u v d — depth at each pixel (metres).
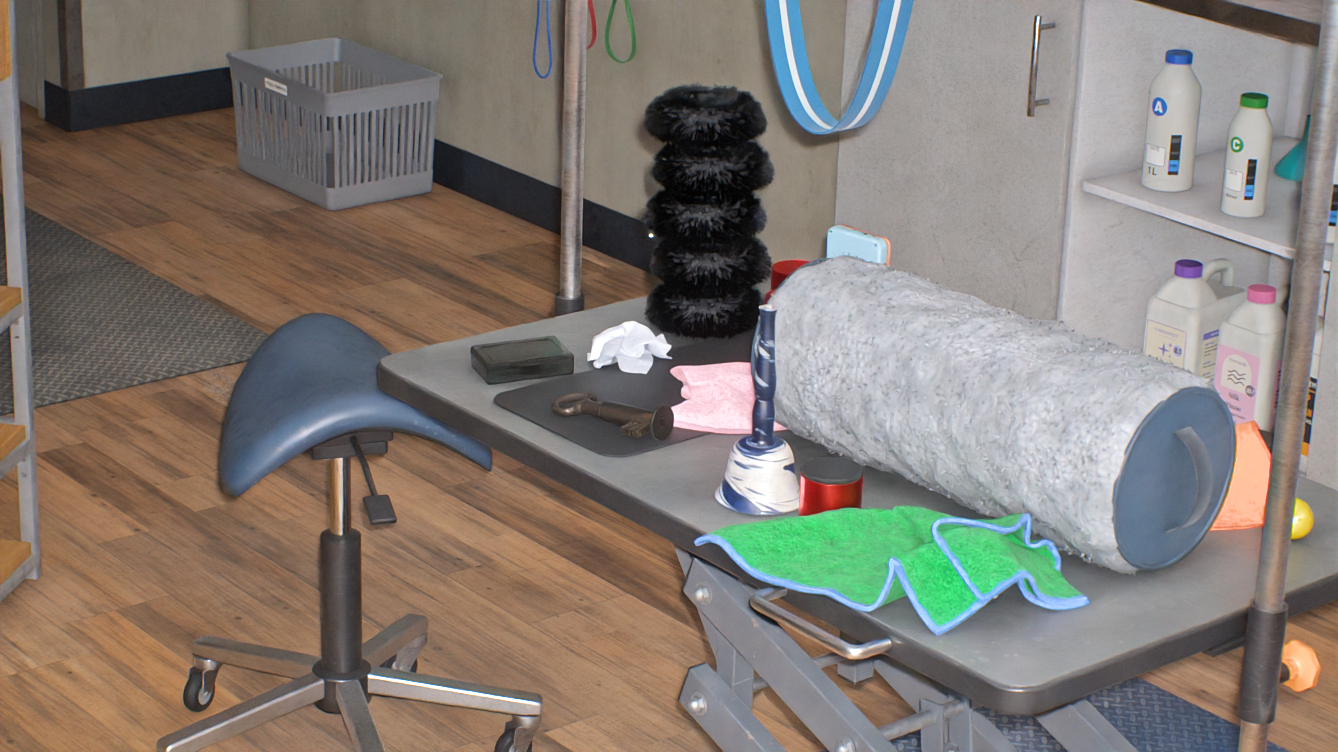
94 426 4.960
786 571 2.613
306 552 4.484
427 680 3.806
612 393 3.036
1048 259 4.753
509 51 6.109
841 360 2.776
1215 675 4.174
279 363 3.675
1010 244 4.816
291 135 6.542
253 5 6.909
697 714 3.041
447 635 4.218
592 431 2.930
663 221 3.166
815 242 5.444
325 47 6.540
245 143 6.677
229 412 3.678
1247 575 2.647
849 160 5.094
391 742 3.896
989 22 4.751
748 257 3.187
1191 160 4.648
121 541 4.501
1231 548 2.705
